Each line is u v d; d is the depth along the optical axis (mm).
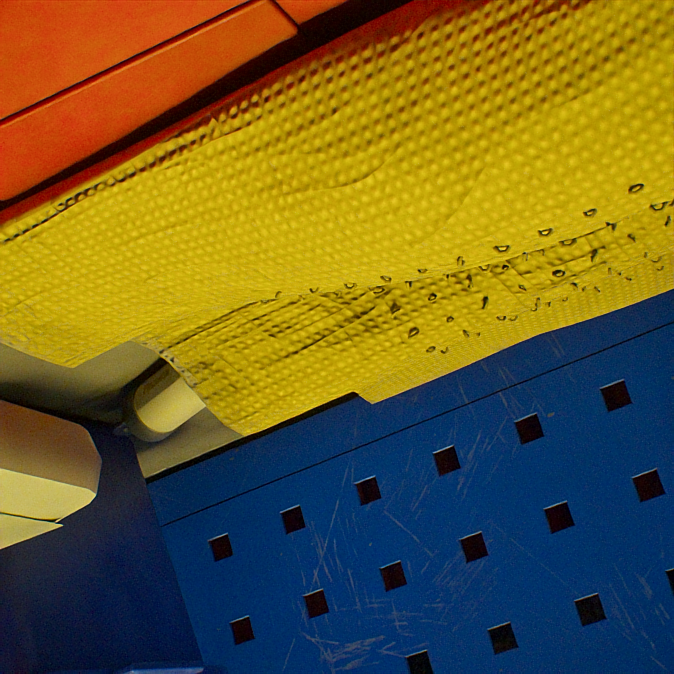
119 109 219
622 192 210
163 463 646
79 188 229
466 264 234
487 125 206
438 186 214
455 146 209
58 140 223
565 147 205
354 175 216
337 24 215
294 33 212
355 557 606
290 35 212
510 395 587
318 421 625
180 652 537
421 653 633
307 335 293
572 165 207
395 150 212
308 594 613
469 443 591
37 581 472
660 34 193
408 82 208
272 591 620
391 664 590
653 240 282
